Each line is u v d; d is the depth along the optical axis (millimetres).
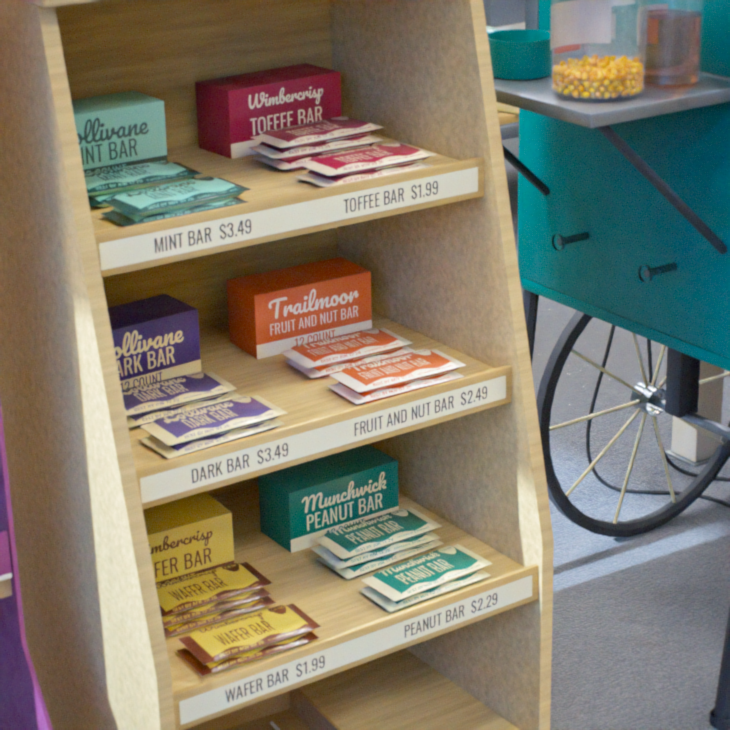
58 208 1615
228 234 1694
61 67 1571
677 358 2514
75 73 1873
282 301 1950
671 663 2325
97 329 1609
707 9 1969
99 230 1668
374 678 2144
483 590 1891
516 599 1924
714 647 2361
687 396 2538
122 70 1903
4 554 1697
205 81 1934
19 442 1839
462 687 2117
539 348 3441
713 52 1976
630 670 2311
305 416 1799
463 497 2023
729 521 2715
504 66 1972
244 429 1744
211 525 1916
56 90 1570
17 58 1618
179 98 1952
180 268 2017
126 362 1855
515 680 2017
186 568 1916
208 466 1699
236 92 1890
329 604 1881
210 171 1864
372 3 1956
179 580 1863
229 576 1868
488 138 1833
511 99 1918
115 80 1902
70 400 1694
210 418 1737
